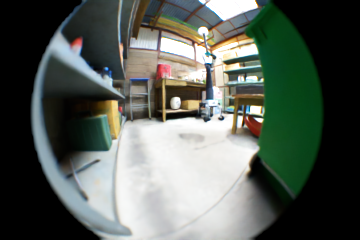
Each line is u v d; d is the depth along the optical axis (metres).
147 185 0.282
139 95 1.695
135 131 1.004
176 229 0.080
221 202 0.170
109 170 0.228
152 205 0.179
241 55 1.548
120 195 0.184
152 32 1.601
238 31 1.433
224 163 0.413
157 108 1.948
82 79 0.127
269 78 0.177
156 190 0.261
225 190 0.225
